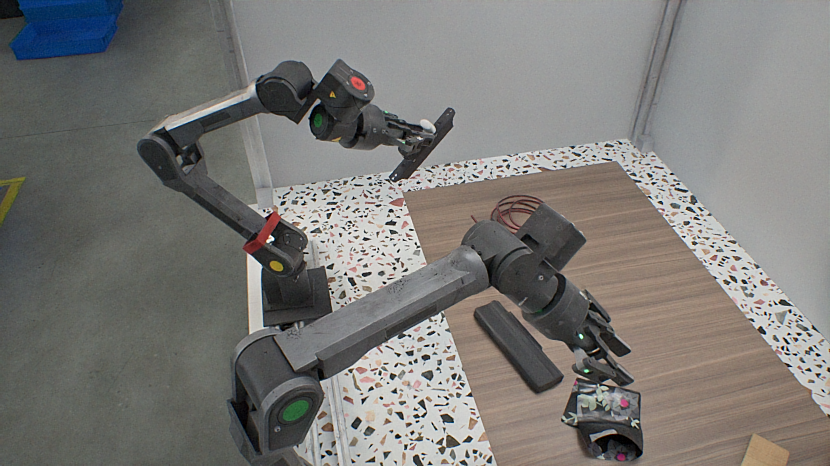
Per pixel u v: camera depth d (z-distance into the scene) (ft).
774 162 3.918
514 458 3.152
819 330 3.767
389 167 5.078
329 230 4.544
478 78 4.693
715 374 3.534
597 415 3.317
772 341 3.722
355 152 4.894
